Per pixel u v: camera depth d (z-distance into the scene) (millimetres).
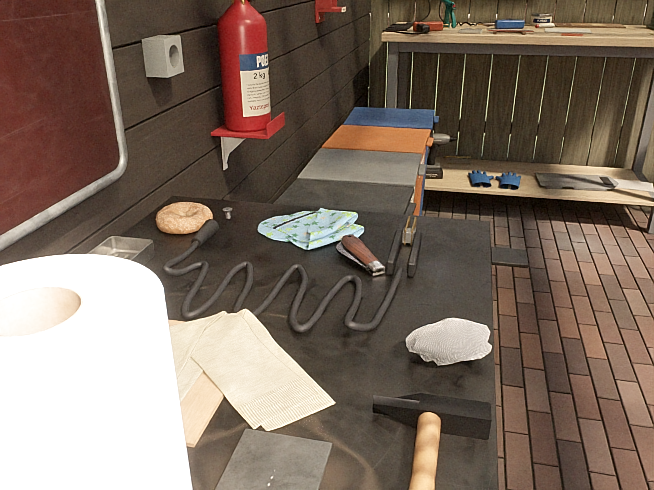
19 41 714
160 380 290
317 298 746
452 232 923
